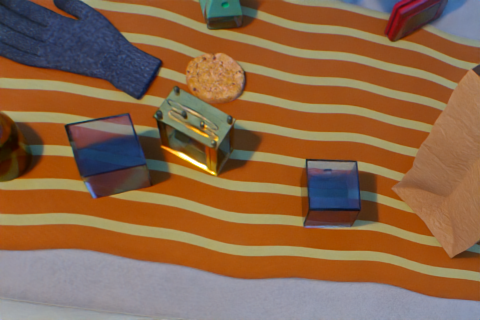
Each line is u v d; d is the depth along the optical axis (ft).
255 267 2.919
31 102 2.773
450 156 2.680
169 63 3.025
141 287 2.743
